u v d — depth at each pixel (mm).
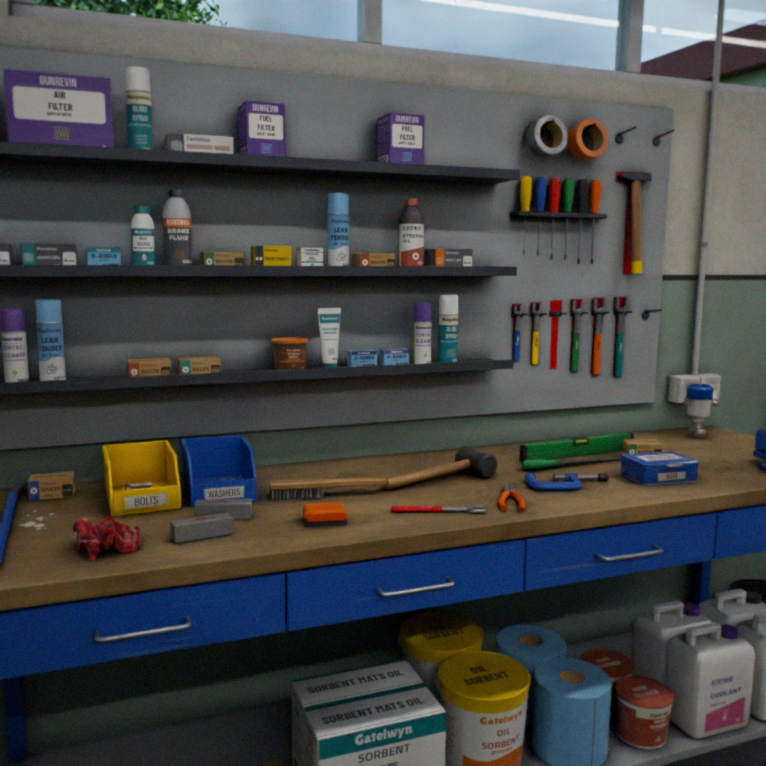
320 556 1501
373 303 2117
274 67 1946
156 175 1865
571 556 1725
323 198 2021
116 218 1848
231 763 1925
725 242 2551
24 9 1808
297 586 1497
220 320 1974
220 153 1782
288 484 1789
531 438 2395
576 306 2354
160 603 1404
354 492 1853
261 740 2018
